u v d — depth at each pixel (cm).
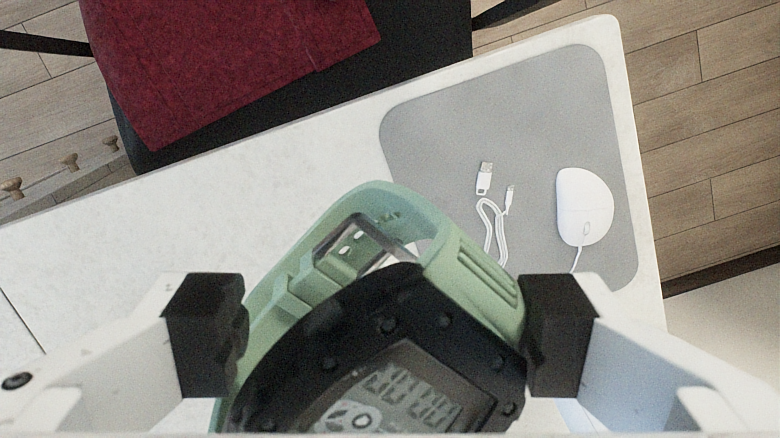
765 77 118.3
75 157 83.8
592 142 45.2
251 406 7.5
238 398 8.1
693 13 112.5
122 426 7.8
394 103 43.4
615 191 47.0
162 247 46.8
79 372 6.9
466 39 65.0
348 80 65.9
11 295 47.8
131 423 7.9
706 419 6.1
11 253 46.3
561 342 8.4
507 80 42.9
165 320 8.1
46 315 48.7
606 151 45.6
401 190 10.7
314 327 7.6
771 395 6.4
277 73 64.6
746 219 131.1
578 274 9.5
